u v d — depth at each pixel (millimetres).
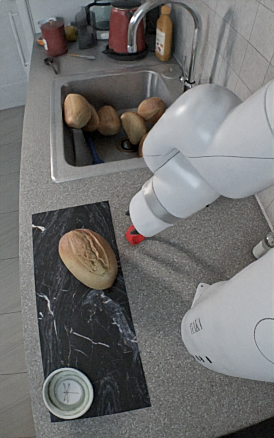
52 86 937
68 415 425
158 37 964
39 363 490
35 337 517
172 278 585
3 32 1691
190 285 577
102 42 1127
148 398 460
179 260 606
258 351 129
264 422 423
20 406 1150
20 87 2132
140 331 528
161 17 898
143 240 631
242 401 452
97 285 534
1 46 1779
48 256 608
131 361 497
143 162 745
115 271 553
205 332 197
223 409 446
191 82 809
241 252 615
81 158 980
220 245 624
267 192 639
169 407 452
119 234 638
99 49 1089
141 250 618
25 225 649
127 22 905
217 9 642
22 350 1298
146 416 443
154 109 932
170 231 643
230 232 641
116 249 618
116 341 517
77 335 521
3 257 1566
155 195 369
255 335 127
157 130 289
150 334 525
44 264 598
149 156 337
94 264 525
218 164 241
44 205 678
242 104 209
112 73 977
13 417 1119
